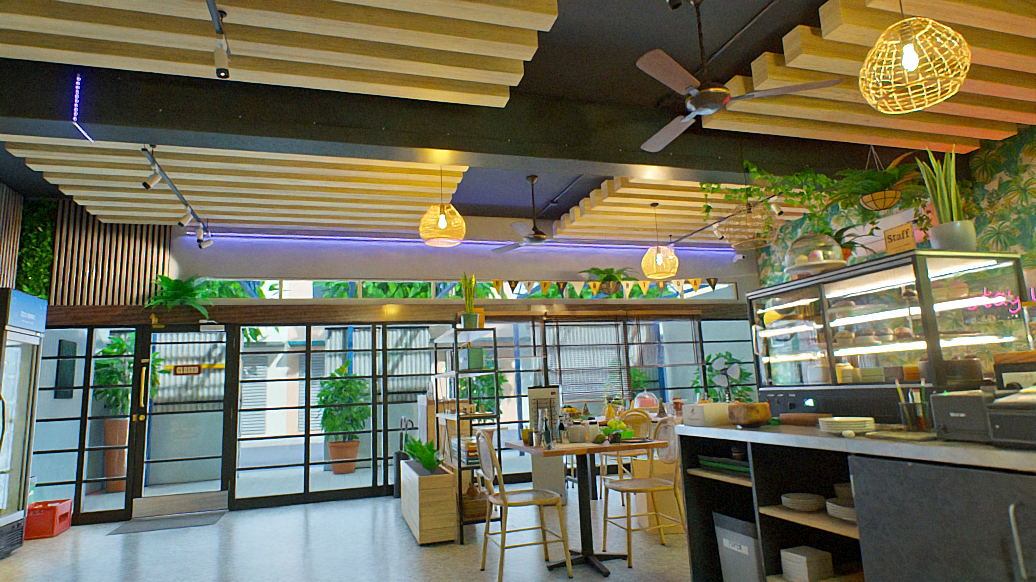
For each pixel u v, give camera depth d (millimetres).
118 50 3124
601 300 7663
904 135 4746
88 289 5990
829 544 2300
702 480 2710
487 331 4636
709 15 3537
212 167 4644
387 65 3328
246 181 4974
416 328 9775
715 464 2555
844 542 2322
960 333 2271
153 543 4735
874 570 1730
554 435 5600
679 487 4315
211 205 5549
